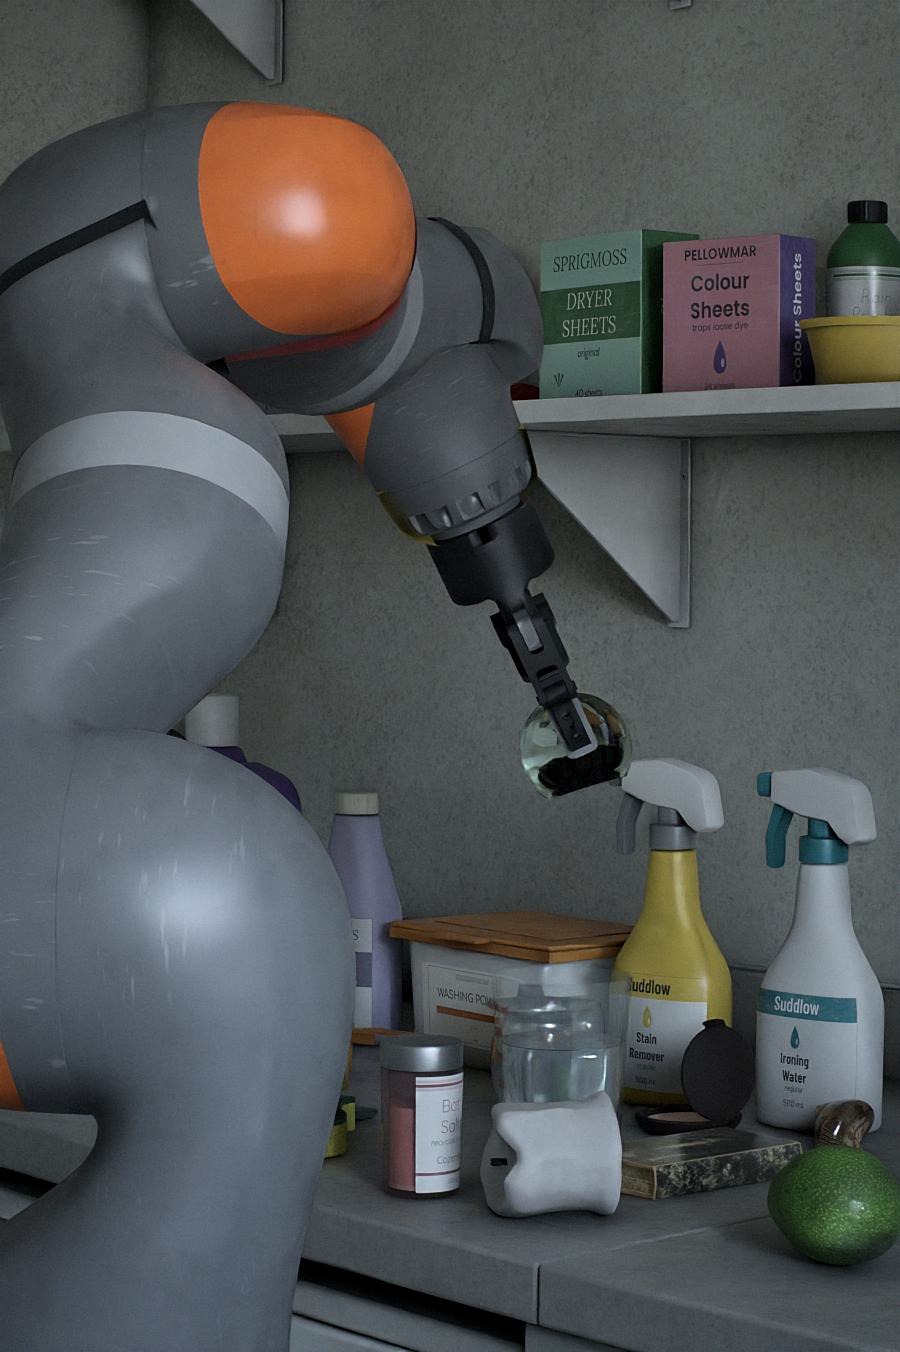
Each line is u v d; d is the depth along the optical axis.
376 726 2.778
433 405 1.890
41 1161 2.066
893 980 2.305
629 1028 2.185
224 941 1.235
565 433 2.367
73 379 1.420
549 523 2.595
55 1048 1.238
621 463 2.422
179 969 1.229
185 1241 1.241
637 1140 1.934
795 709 2.380
